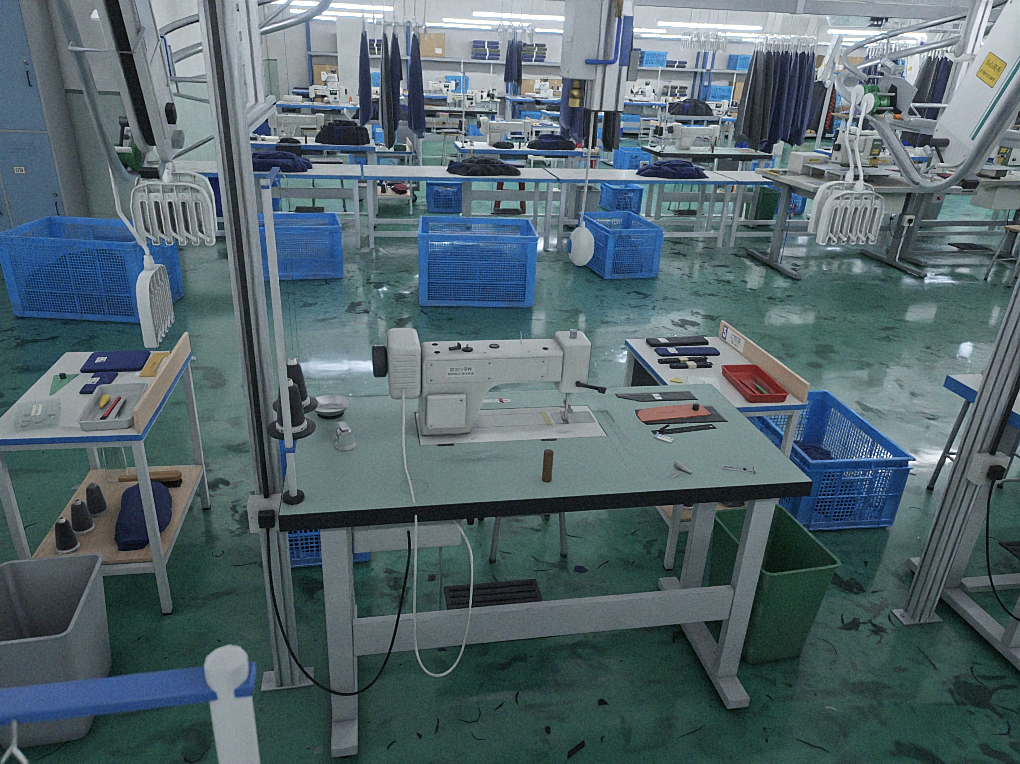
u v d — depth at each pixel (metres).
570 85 7.366
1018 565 2.742
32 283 4.544
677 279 6.023
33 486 2.927
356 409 1.967
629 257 5.906
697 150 7.686
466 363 1.781
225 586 2.443
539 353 1.813
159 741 1.907
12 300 4.552
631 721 2.022
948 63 8.041
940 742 2.013
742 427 1.970
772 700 2.109
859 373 4.358
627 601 1.930
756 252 6.781
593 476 1.709
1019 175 6.790
